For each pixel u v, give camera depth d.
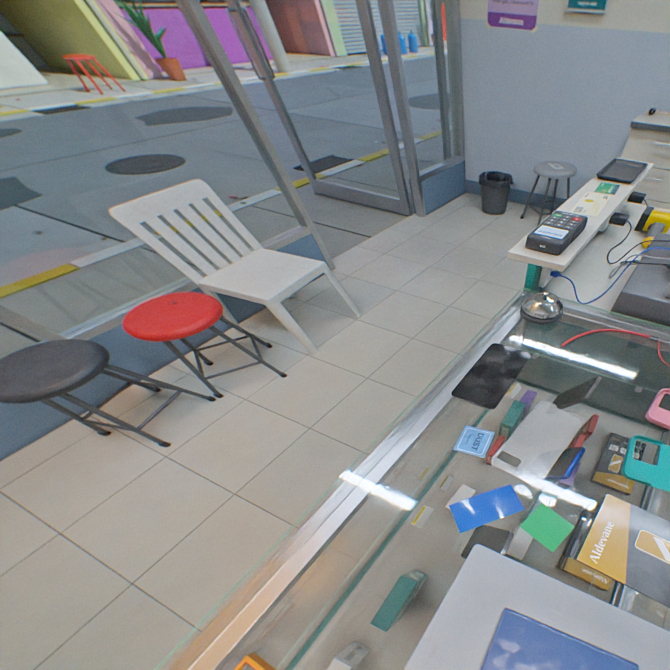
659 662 0.313
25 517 1.193
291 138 2.646
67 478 1.289
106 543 1.147
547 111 2.363
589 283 0.802
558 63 2.120
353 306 1.884
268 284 1.466
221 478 1.307
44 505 1.222
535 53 2.125
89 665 0.945
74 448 1.370
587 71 2.097
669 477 0.435
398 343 1.826
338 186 2.871
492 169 2.884
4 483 1.269
